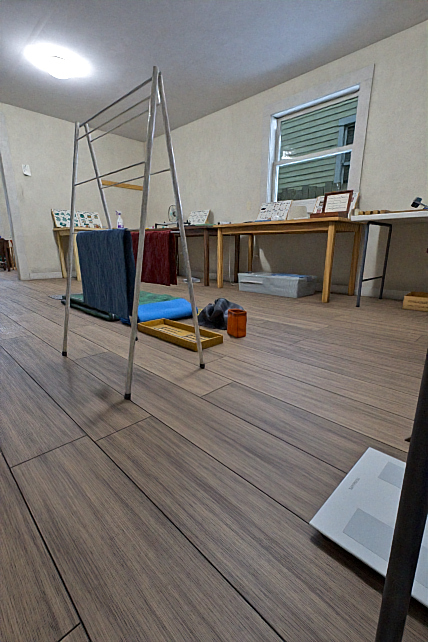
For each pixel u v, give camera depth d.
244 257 4.211
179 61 3.015
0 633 0.410
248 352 1.472
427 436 0.270
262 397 1.036
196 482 0.664
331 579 0.474
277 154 3.721
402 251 2.865
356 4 2.314
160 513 0.587
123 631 0.411
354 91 3.016
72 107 4.035
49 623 0.420
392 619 0.325
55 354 1.436
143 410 0.951
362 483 0.631
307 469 0.704
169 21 2.486
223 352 1.471
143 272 1.292
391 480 0.640
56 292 3.307
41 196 4.413
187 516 0.581
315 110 3.327
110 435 0.826
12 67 3.151
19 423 0.882
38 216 4.430
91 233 1.184
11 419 0.902
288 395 1.051
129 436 0.822
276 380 1.167
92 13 2.412
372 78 2.788
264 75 3.252
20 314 2.255
